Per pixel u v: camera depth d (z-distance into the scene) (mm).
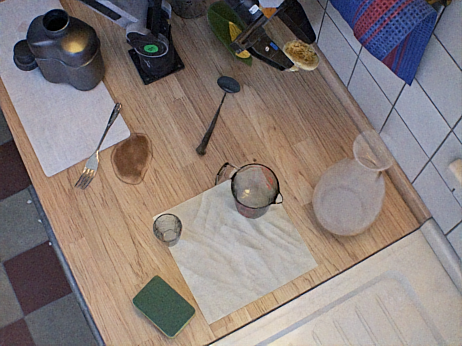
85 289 1113
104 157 1212
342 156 1226
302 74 1293
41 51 1147
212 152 1222
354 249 1155
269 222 1170
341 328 1114
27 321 1965
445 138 981
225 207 1179
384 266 1145
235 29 1263
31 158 1207
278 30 1333
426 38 859
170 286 1089
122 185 1191
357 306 1131
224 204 1181
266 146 1229
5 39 1304
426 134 1026
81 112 1242
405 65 948
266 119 1252
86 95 1257
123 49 1305
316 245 1157
